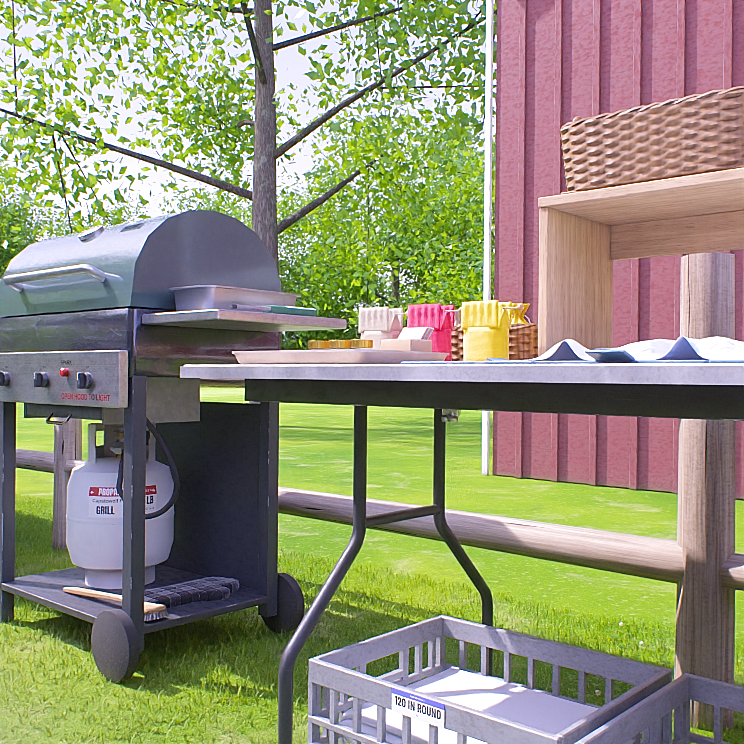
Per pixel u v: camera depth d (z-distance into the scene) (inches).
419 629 64.71
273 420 96.20
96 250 89.42
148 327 83.98
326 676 55.54
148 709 75.21
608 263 70.53
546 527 83.59
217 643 93.90
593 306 68.64
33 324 95.04
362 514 62.86
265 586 95.88
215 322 79.29
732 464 72.73
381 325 71.04
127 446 83.28
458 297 1533.15
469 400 48.97
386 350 55.83
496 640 63.67
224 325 83.92
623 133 58.93
